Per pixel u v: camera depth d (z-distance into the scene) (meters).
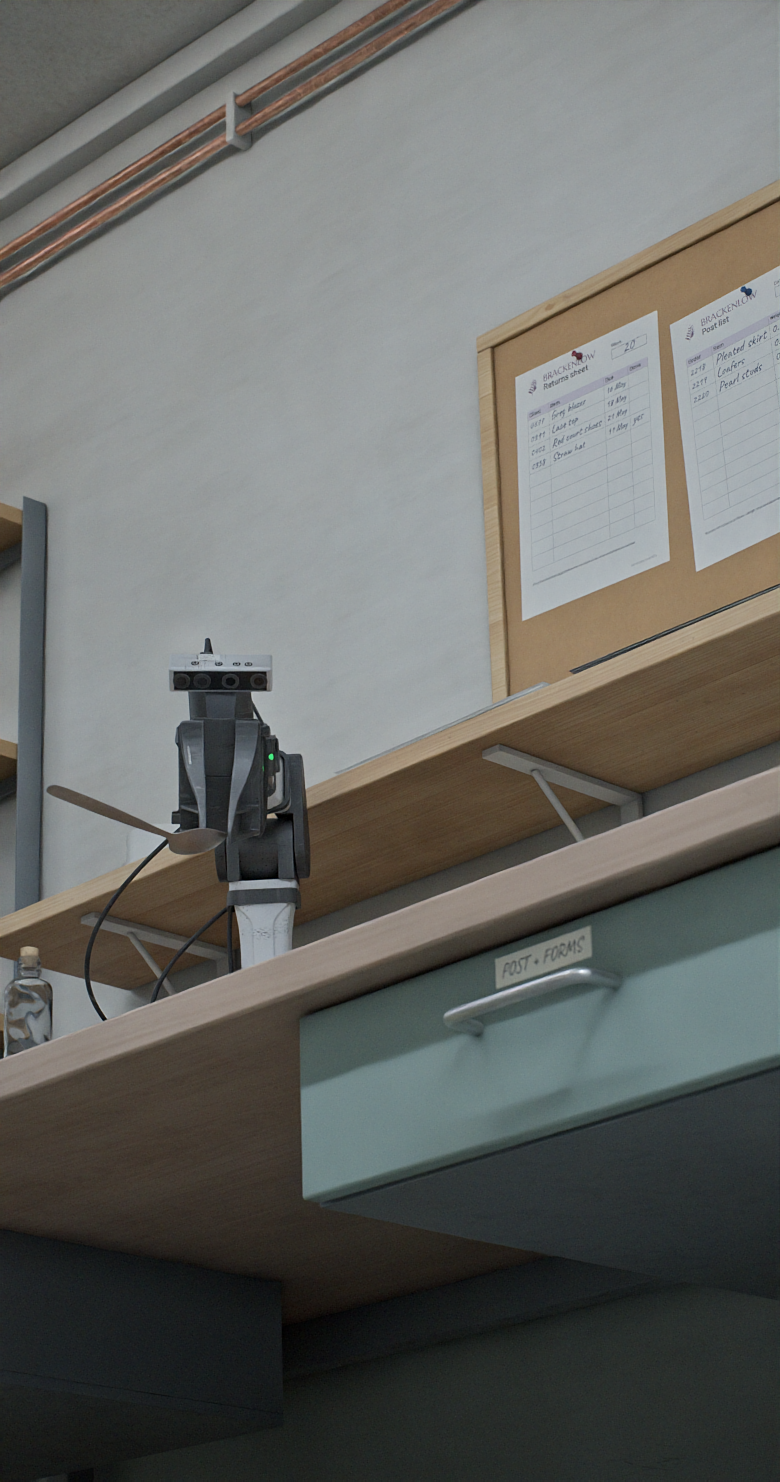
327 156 3.939
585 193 3.570
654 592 3.311
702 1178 2.285
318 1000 2.344
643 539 3.342
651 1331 3.064
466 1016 2.185
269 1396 3.103
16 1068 2.550
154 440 4.043
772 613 2.872
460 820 3.308
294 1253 3.053
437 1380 3.253
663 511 3.331
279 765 2.970
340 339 3.822
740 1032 2.052
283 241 3.957
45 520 4.174
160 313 4.109
